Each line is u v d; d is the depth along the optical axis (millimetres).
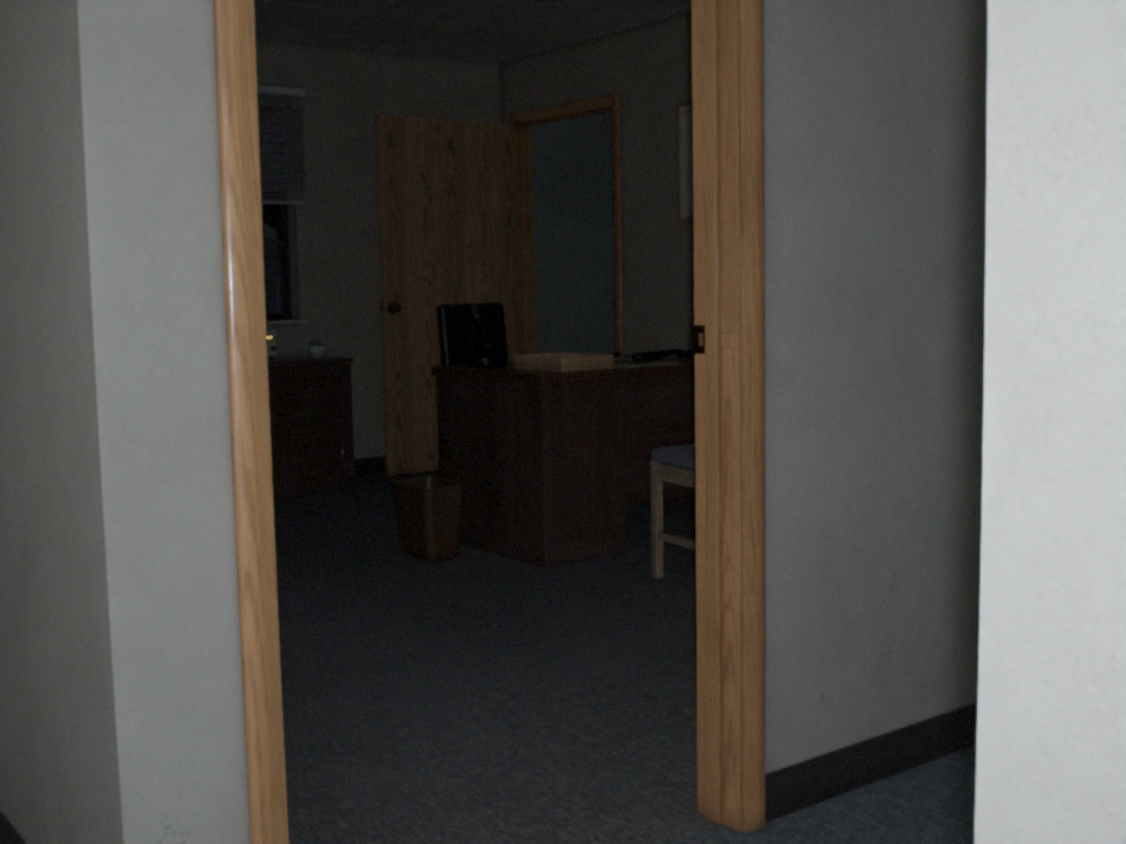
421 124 7402
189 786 1866
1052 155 579
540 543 4978
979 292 2887
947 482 2867
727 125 2431
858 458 2683
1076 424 580
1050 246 583
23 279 2011
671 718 3233
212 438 1849
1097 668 580
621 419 5143
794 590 2596
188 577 1843
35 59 1872
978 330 2894
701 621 2597
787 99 2485
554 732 3147
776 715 2592
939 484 2850
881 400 2713
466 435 5348
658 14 6534
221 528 1867
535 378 4895
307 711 3334
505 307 7838
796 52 2490
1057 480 590
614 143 7061
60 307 1857
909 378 2762
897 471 2761
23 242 1996
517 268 7869
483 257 7718
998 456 614
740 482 2482
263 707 1911
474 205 7654
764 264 2460
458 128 7550
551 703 3368
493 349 5377
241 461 1863
